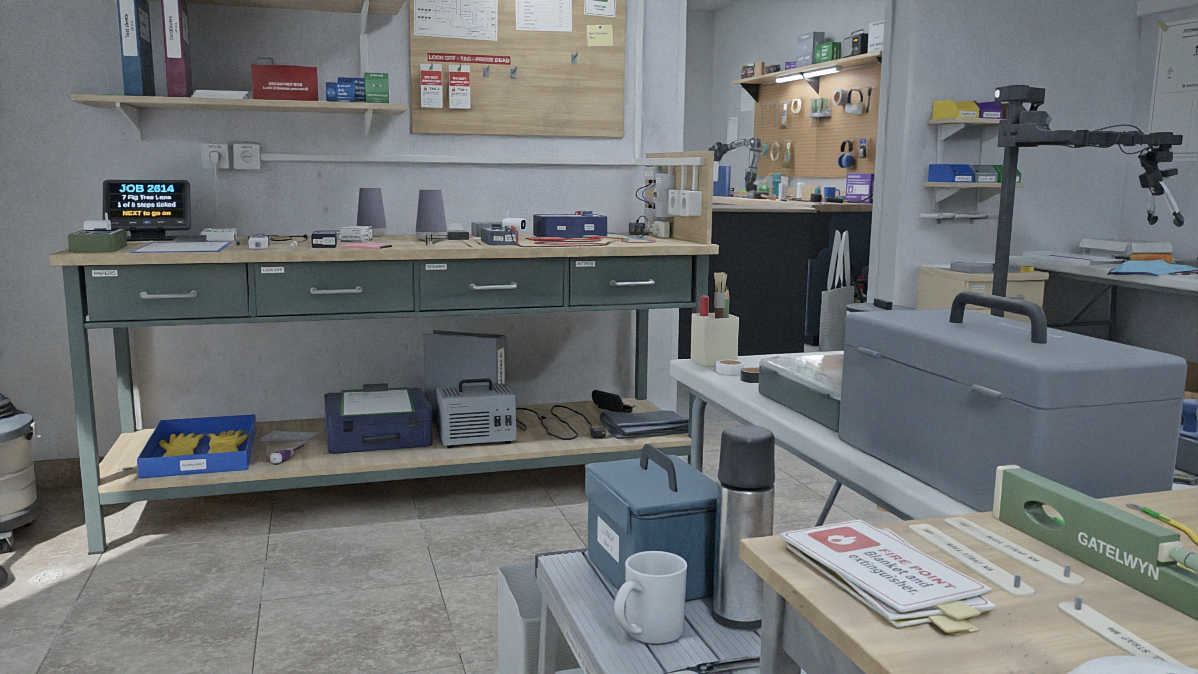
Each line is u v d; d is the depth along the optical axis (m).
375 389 3.225
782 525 2.933
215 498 3.118
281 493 3.172
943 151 4.007
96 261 2.504
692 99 8.653
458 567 2.599
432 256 2.763
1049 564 0.763
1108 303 4.413
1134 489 1.008
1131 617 0.679
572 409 3.508
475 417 3.021
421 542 2.770
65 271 2.514
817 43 6.605
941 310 1.326
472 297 2.853
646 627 1.186
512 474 3.395
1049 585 0.730
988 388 1.025
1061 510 0.791
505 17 3.366
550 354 3.651
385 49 3.278
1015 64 4.036
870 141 6.226
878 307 1.804
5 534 2.626
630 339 3.738
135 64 2.782
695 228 3.113
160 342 3.231
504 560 2.649
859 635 0.648
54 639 2.184
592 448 3.054
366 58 3.254
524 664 1.642
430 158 3.372
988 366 1.024
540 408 3.544
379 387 3.239
